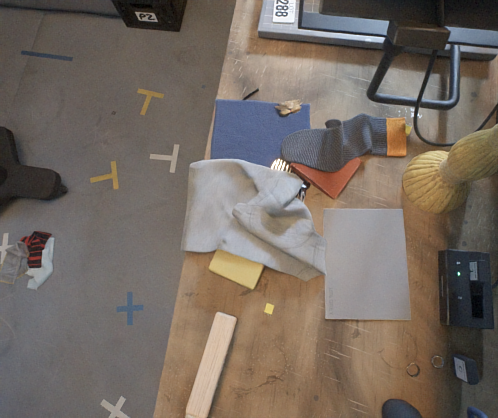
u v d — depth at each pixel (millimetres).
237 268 641
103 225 1641
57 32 1913
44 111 1803
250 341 641
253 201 680
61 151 1744
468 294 603
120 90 1803
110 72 1832
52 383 1492
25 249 1604
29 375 1506
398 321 633
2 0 1865
